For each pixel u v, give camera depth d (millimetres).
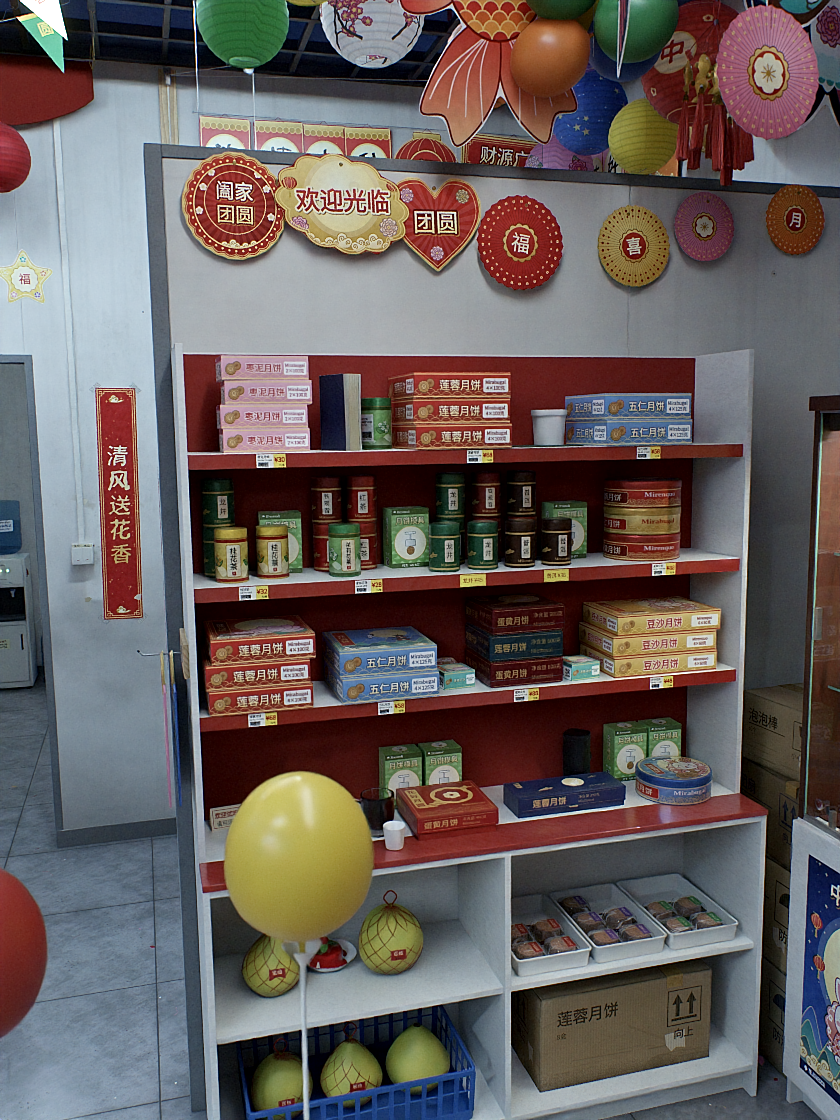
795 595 2945
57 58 3381
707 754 2783
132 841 4367
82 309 4054
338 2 2657
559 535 2467
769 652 2945
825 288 2838
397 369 2509
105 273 4061
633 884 2870
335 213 2400
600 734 2808
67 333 4037
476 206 2508
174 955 3413
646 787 2619
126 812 4370
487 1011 2546
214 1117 2238
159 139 4052
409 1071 2490
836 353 2876
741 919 2661
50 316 4024
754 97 1773
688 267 2710
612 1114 2588
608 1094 2534
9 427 7072
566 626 2734
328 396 2323
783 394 2845
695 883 2881
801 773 2513
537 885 2816
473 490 2539
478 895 2570
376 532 2474
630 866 2894
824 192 2795
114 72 3973
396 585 2333
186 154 2314
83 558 4138
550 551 2478
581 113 3657
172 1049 2895
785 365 2834
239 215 2349
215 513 2336
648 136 3383
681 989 2623
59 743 4251
